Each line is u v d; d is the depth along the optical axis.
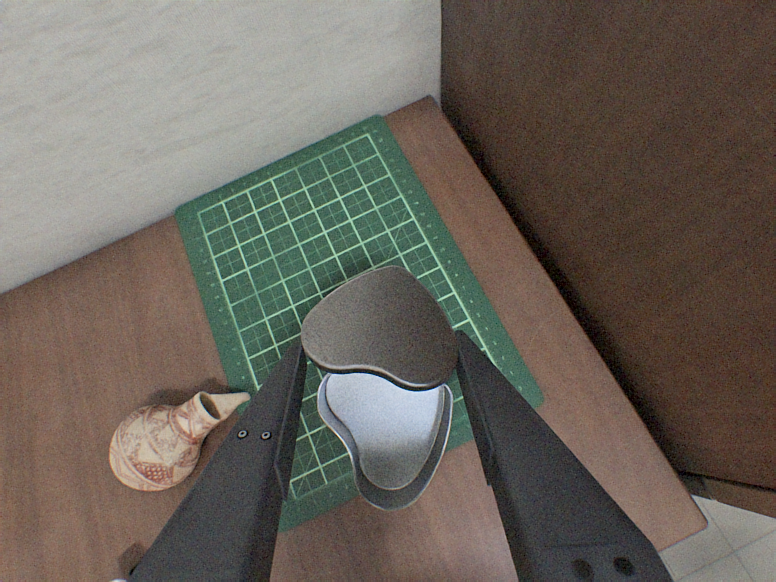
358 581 0.290
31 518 0.330
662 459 0.291
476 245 0.355
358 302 0.193
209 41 0.280
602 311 0.309
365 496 0.176
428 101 0.407
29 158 0.298
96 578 0.311
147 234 0.398
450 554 0.288
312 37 0.310
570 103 0.236
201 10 0.262
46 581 0.314
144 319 0.371
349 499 0.307
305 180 0.393
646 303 0.253
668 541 0.276
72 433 0.347
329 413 0.198
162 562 0.108
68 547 0.320
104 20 0.244
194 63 0.289
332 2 0.293
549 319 0.329
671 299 0.230
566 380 0.314
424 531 0.295
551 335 0.325
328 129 0.399
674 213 0.200
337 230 0.373
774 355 0.183
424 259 0.354
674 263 0.215
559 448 0.132
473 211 0.365
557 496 0.118
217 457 0.137
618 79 0.195
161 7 0.251
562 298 0.335
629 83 0.190
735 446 0.235
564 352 0.320
